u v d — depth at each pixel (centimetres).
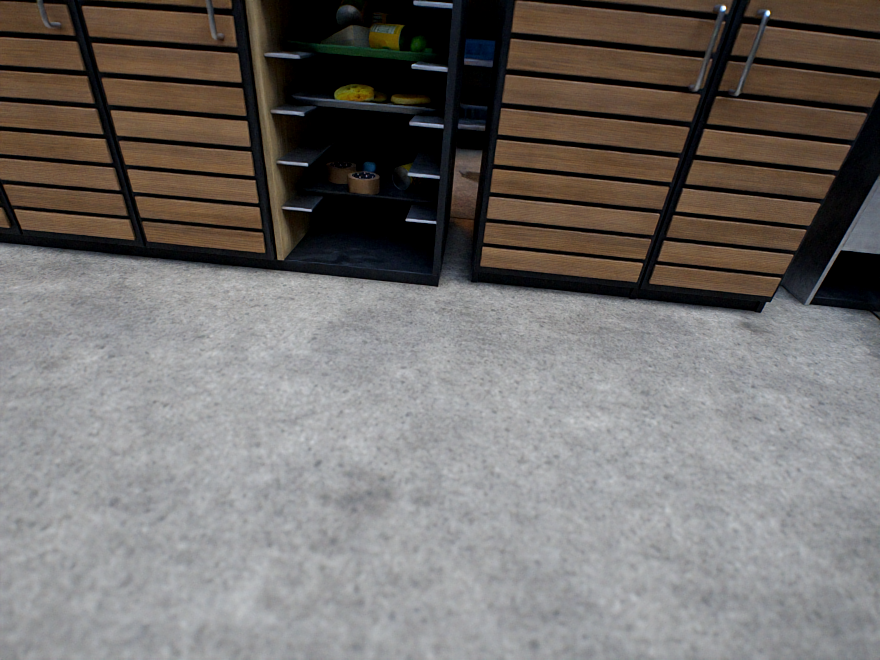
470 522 75.0
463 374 106.7
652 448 91.6
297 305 126.0
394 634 60.3
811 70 104.9
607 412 99.5
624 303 141.1
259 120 126.5
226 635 58.5
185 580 63.8
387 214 178.2
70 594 60.9
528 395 102.2
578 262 134.8
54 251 141.7
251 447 84.3
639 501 80.8
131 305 119.9
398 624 61.3
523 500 79.3
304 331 116.1
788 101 108.8
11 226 136.8
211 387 96.6
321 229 161.1
